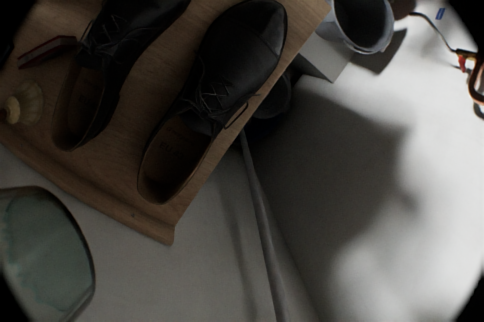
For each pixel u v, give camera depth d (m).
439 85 0.406
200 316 0.292
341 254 0.485
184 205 0.393
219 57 0.252
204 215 0.536
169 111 0.274
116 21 0.197
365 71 0.705
